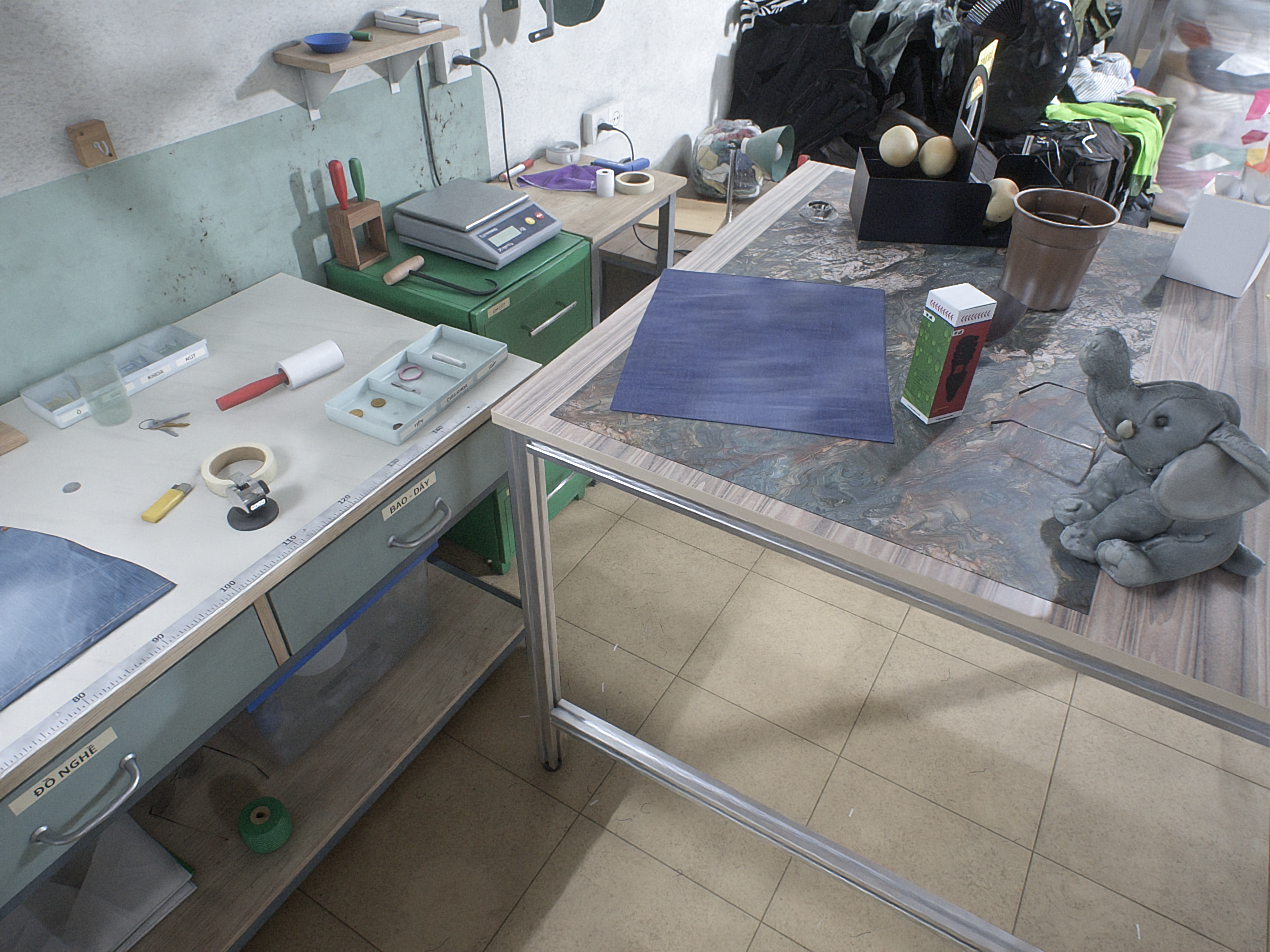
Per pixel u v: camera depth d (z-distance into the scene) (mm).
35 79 1273
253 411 1381
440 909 1554
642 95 2739
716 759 1799
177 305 1596
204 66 1485
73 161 1356
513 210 1906
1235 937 1535
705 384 1242
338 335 1571
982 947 1313
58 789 971
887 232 1624
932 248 1618
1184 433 847
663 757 1554
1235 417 916
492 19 2046
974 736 1851
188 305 1616
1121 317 1419
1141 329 1388
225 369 1476
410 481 1339
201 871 1437
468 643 1821
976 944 1317
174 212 1529
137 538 1150
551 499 2234
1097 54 3661
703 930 1532
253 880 1426
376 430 1316
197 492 1224
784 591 2174
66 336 1441
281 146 1670
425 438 1329
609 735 1599
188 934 1359
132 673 978
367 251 1866
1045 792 1751
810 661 2003
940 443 1141
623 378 1251
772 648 2031
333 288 1879
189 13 1432
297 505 1206
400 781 1750
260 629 1163
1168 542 906
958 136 1622
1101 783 1768
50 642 1005
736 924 1541
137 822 1502
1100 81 3466
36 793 948
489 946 1506
